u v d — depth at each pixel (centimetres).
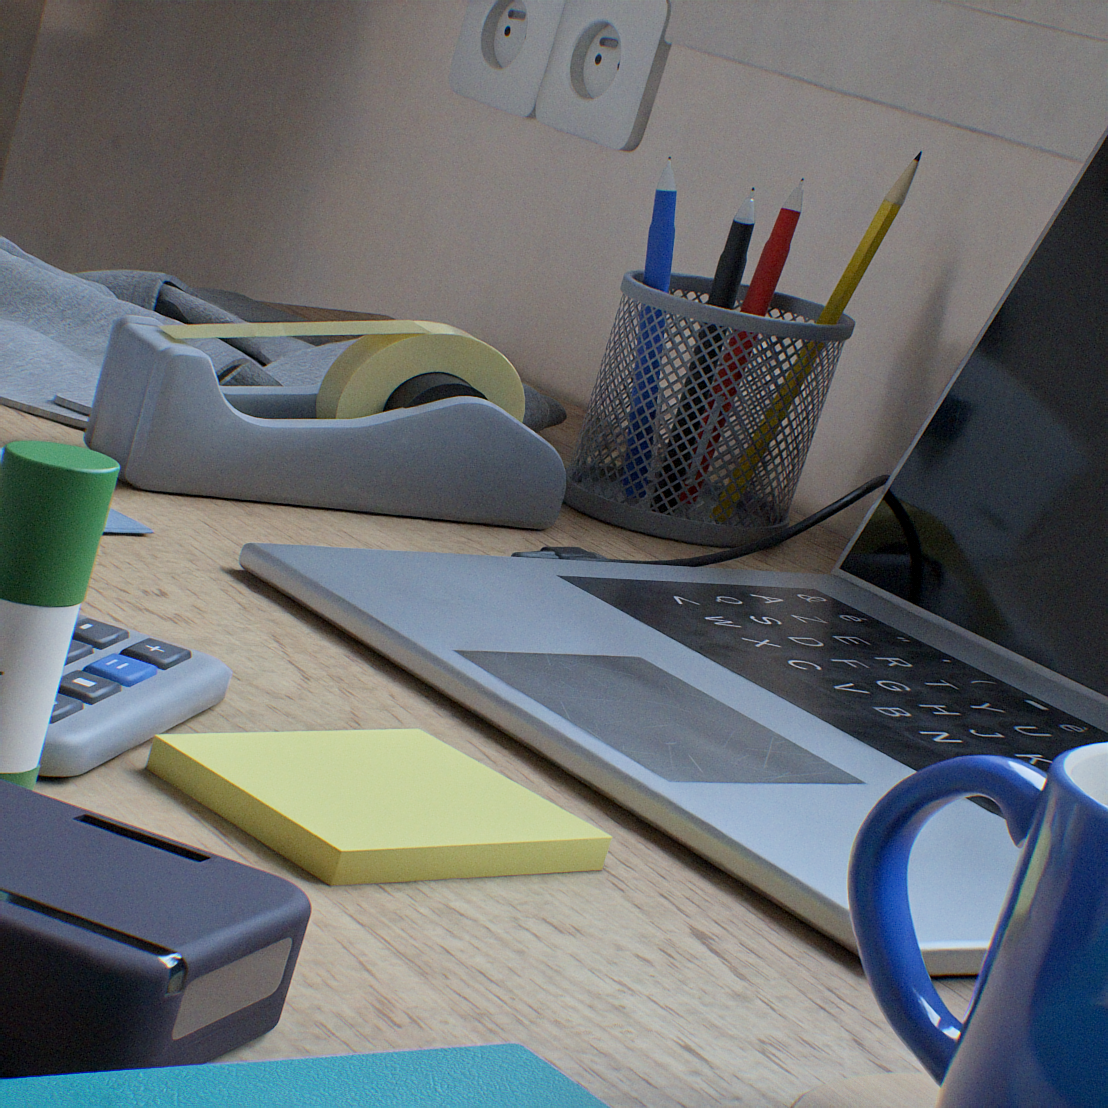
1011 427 103.1
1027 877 56.4
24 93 191.4
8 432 106.7
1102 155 104.6
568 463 121.4
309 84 161.8
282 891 59.5
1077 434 100.9
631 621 94.4
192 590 91.3
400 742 77.6
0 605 67.0
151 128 176.6
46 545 66.4
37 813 61.0
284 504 104.6
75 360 115.5
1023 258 115.9
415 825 71.5
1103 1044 54.5
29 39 190.4
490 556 99.0
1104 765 58.9
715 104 132.5
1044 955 55.4
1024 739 90.1
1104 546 98.4
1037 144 115.1
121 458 102.8
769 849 74.9
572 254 140.5
